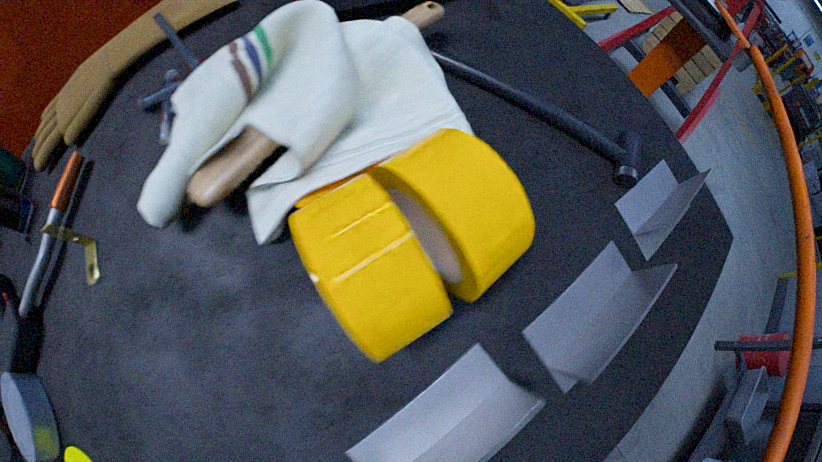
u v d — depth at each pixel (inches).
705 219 10.00
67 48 12.59
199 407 6.09
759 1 17.23
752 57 10.17
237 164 6.54
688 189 8.48
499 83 9.15
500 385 7.14
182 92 6.71
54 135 6.05
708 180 57.87
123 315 6.26
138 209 7.14
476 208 4.64
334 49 6.66
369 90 8.09
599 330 7.15
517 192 4.94
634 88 11.28
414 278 4.40
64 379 4.94
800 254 5.62
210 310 6.85
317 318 7.24
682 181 10.26
